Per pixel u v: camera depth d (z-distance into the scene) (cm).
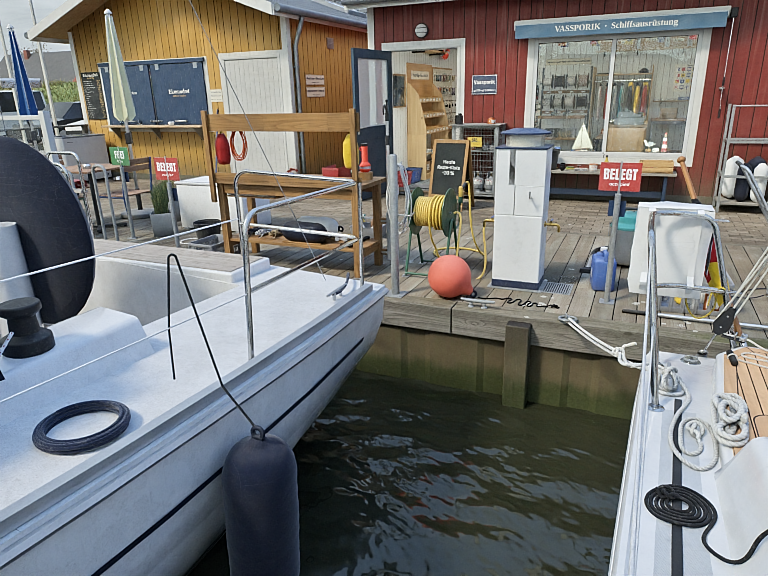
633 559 59.0
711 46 689.9
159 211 639.9
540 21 743.8
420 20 816.4
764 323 370.5
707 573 132.6
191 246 541.5
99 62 1073.1
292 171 977.8
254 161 1003.3
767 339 347.3
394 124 949.3
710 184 735.2
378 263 515.3
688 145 731.0
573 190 782.7
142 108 1061.3
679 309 390.2
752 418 187.0
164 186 643.1
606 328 369.9
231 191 508.4
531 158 410.7
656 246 253.3
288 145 965.1
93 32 1057.0
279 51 918.3
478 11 782.0
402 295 435.8
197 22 962.7
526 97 790.9
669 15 682.4
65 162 1042.8
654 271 200.7
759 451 150.8
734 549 137.1
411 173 960.4
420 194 486.1
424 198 473.3
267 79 943.4
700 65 699.7
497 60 791.8
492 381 420.7
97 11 1038.7
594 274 433.9
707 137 720.7
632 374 375.3
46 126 554.1
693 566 134.8
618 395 383.5
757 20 664.8
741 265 491.2
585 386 393.1
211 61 975.4
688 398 209.9
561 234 611.1
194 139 1040.4
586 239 588.3
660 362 244.8
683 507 154.6
